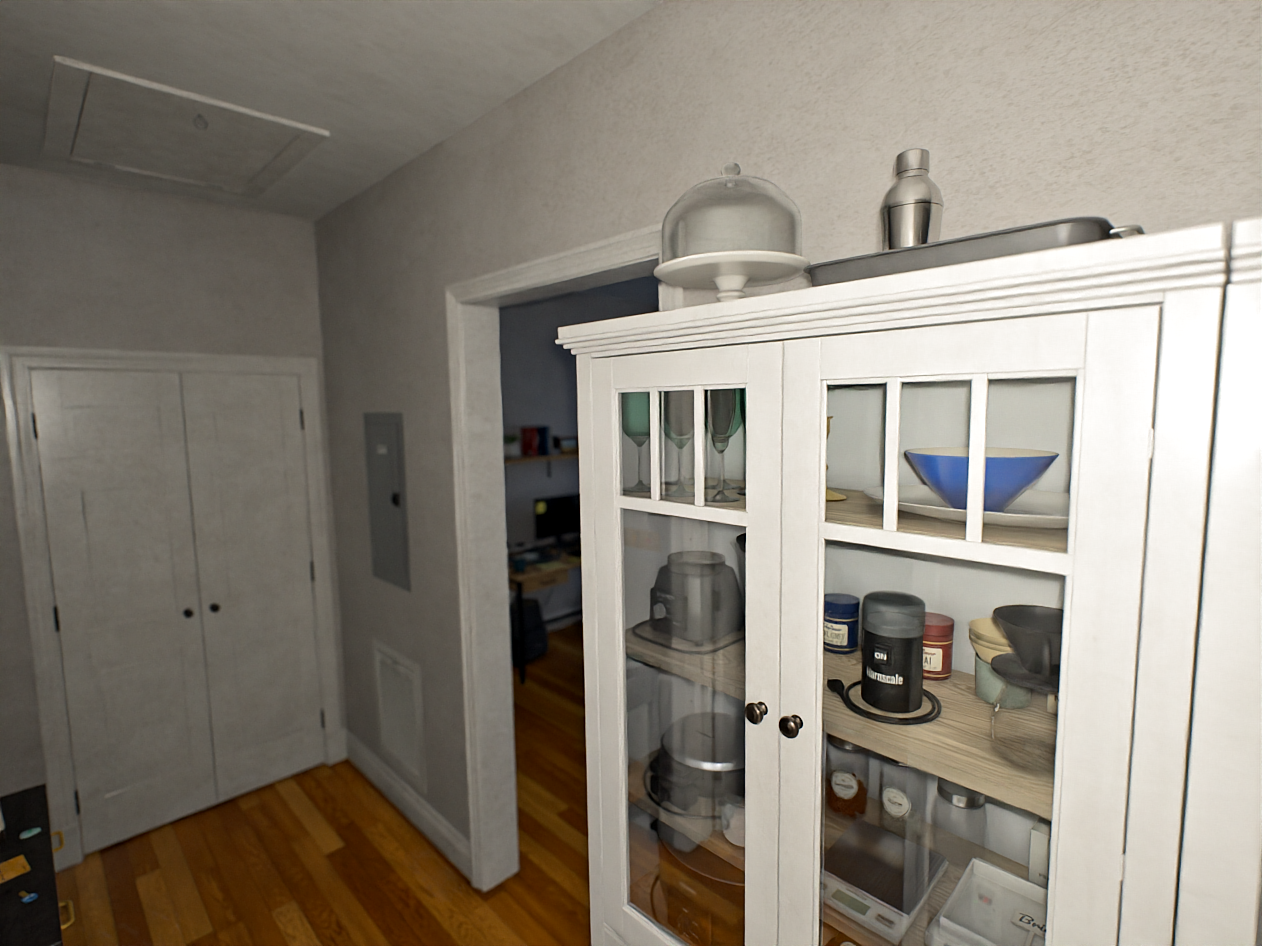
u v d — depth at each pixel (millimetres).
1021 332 672
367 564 2985
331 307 3036
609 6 1471
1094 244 602
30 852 1541
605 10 1486
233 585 2958
